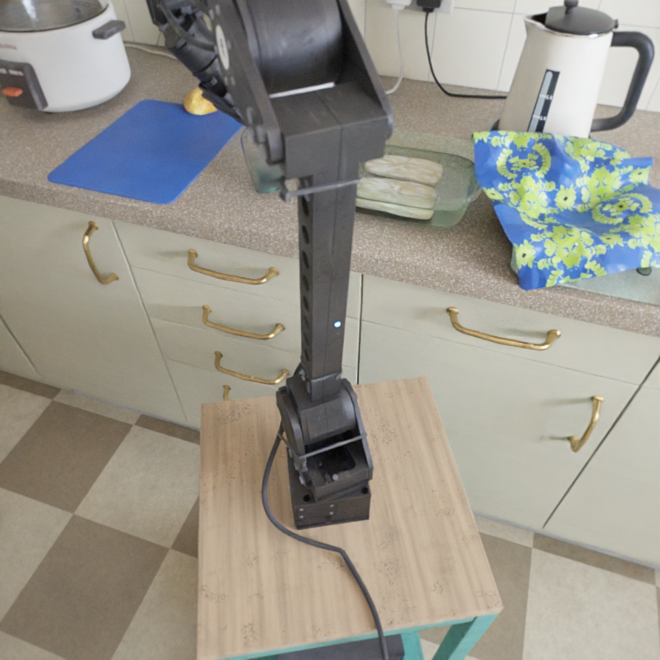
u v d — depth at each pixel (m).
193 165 0.968
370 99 0.344
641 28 1.010
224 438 0.784
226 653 0.601
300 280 0.465
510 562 1.391
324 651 1.038
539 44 0.852
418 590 0.643
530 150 0.812
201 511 0.710
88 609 1.322
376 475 0.743
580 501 1.157
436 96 1.152
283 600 0.637
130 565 1.391
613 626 1.290
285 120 0.327
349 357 1.058
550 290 0.750
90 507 1.496
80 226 1.035
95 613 1.315
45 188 0.928
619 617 1.303
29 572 1.381
